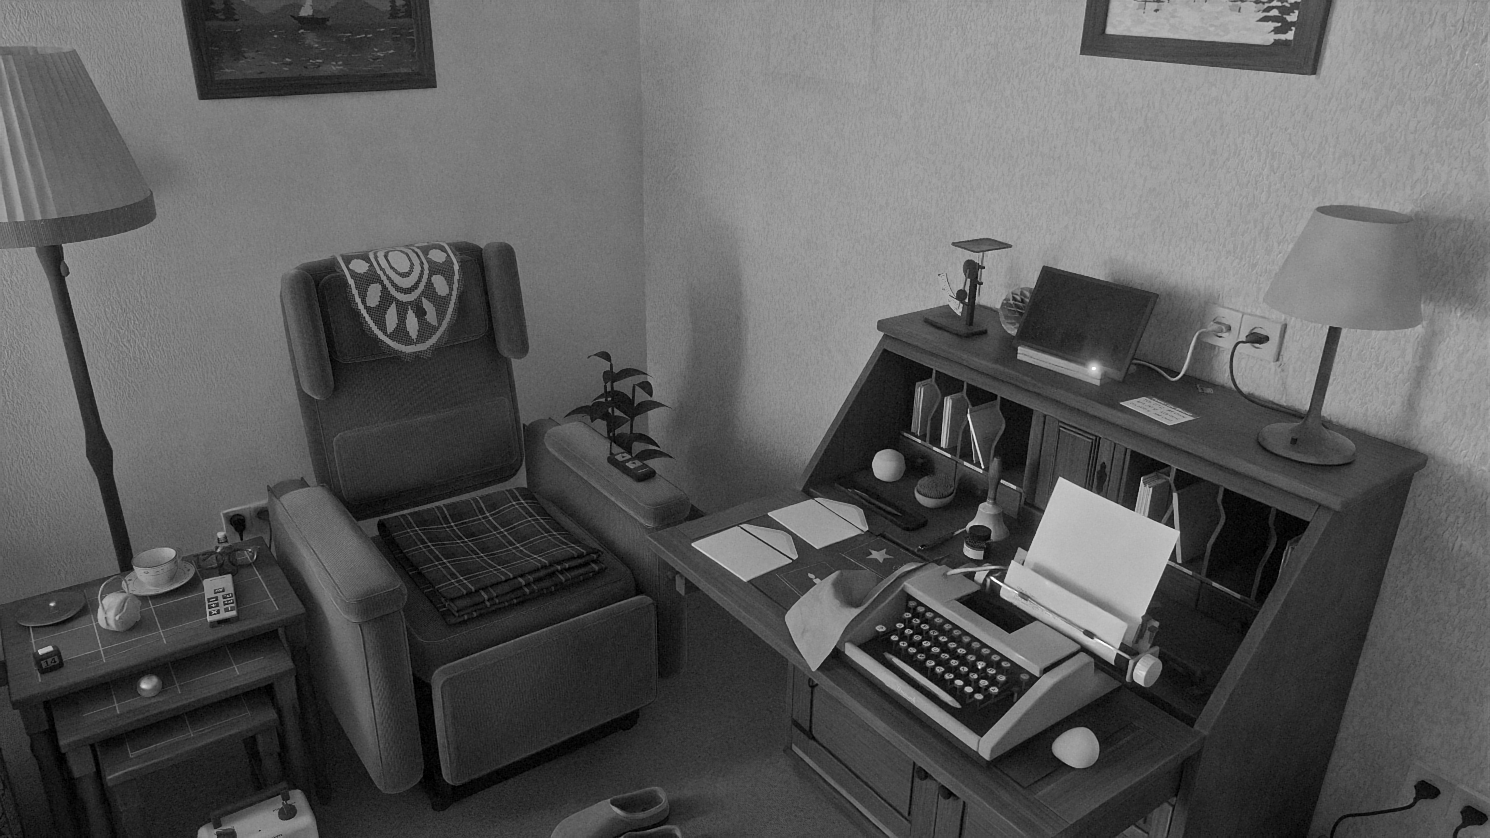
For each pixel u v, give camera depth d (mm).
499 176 3119
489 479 2801
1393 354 1668
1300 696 1691
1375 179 1633
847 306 2721
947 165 2338
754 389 3152
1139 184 1965
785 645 1703
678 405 3542
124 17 2456
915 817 2129
